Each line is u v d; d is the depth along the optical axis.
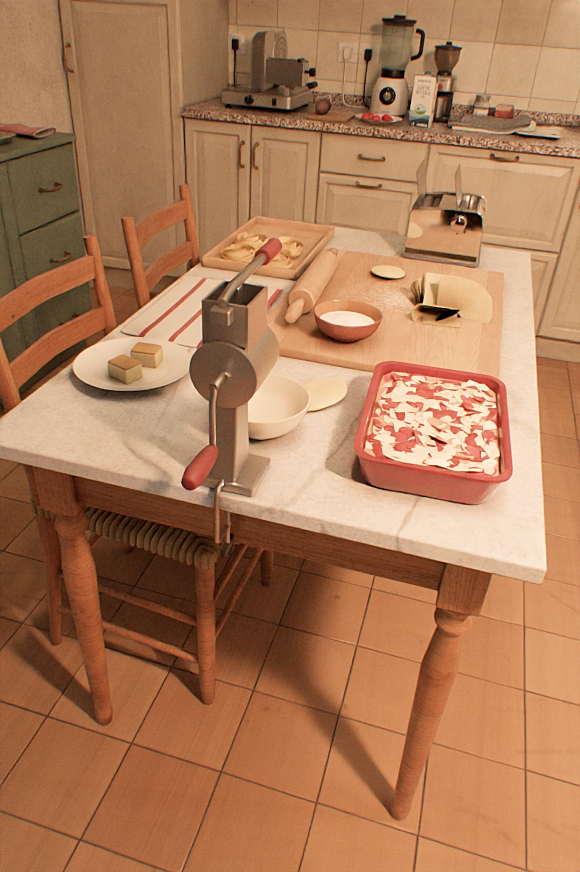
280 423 0.930
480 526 0.850
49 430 0.983
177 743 1.387
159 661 1.554
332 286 1.491
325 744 1.402
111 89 2.909
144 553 1.850
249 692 1.497
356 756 1.383
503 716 1.479
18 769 1.324
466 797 1.323
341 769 1.358
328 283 1.506
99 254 1.391
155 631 1.626
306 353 1.206
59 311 2.574
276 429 0.936
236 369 0.785
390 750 1.398
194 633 1.628
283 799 1.301
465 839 1.256
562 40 2.825
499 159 2.577
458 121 2.812
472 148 2.622
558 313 2.867
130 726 1.413
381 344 1.249
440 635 0.989
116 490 1.018
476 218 1.631
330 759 1.374
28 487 2.067
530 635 1.676
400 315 1.371
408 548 0.833
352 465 0.948
